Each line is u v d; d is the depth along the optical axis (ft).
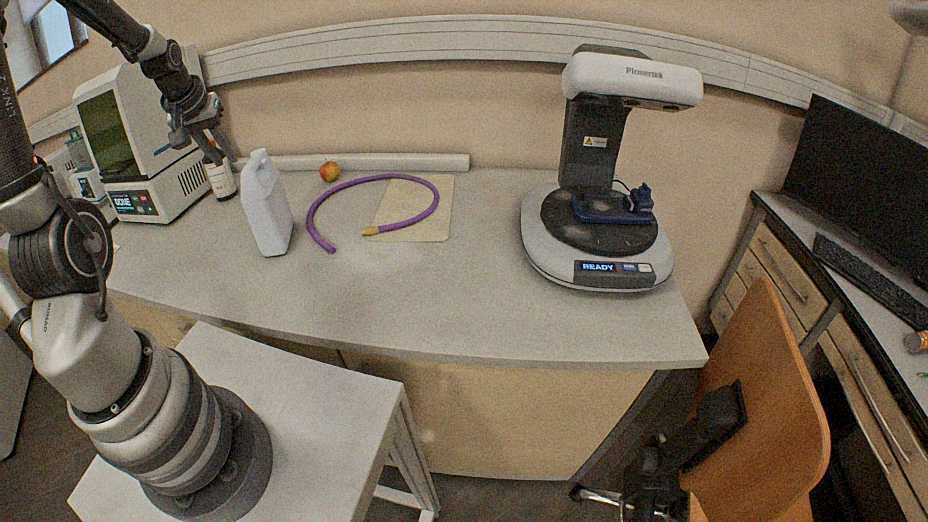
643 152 3.015
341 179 3.187
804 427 0.730
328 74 2.953
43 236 0.435
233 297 1.893
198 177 2.922
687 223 3.376
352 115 3.179
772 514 0.741
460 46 2.532
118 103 1.883
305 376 1.375
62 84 3.052
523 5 2.433
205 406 0.840
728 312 3.376
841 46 1.840
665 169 3.072
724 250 3.498
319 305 1.858
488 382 1.835
